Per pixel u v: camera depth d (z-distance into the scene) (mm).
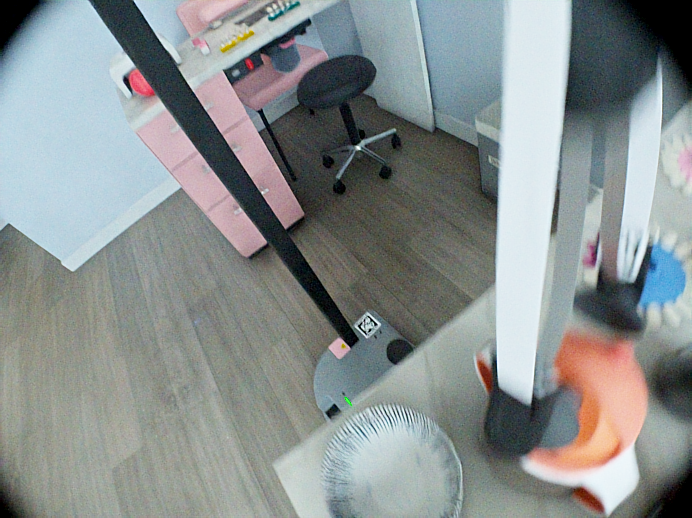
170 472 1161
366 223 1492
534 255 85
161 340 1511
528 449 125
